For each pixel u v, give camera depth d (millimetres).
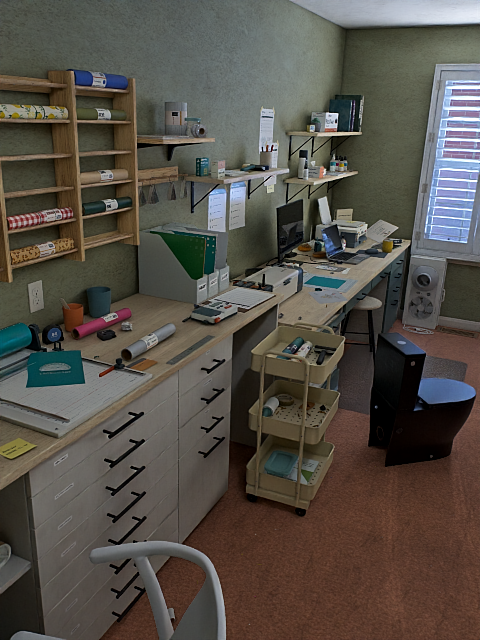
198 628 1292
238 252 3775
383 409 3238
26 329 1998
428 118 4776
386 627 2108
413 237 5101
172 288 2716
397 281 4891
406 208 5122
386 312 4685
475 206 4828
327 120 4410
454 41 4597
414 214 5107
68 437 1565
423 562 2425
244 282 3090
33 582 1611
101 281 2558
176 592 2227
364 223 4970
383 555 2455
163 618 1437
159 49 2641
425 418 2996
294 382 3055
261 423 2583
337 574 2344
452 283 5135
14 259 1969
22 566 1570
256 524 2612
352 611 2171
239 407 3186
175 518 2284
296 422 2705
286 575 2329
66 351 2104
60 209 2140
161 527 2190
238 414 3203
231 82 3295
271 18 3609
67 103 2074
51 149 2158
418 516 2706
